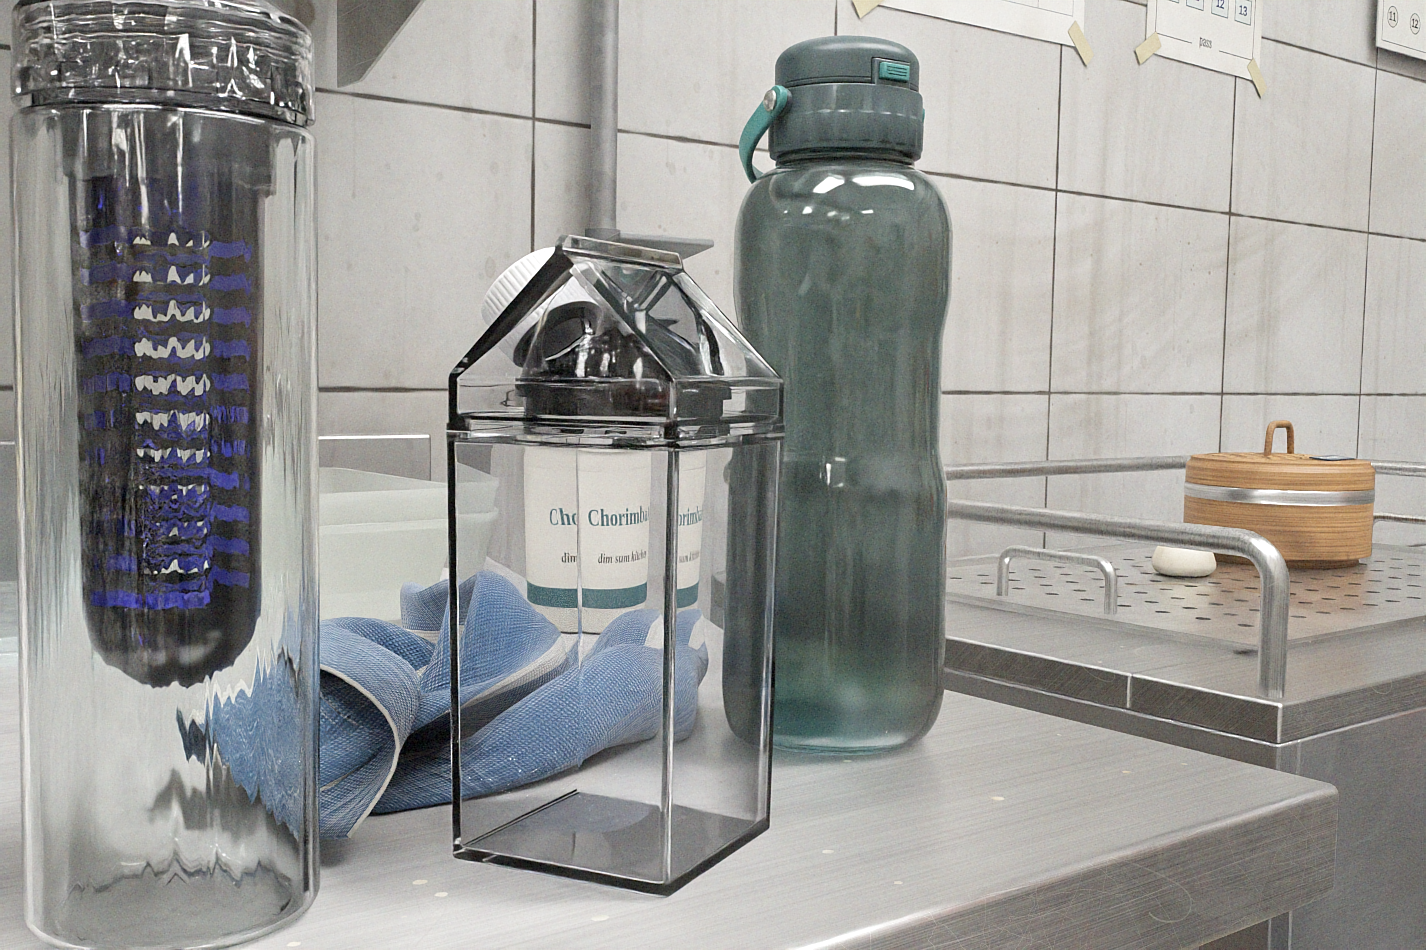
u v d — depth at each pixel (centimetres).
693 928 36.6
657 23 115.6
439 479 106.6
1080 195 148.7
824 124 52.0
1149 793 49.2
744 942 35.8
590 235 110.7
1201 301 162.7
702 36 118.3
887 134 52.1
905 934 37.7
